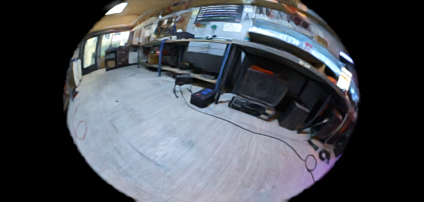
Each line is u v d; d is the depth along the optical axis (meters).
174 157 0.383
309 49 0.473
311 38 0.367
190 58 1.677
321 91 0.782
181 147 0.462
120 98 0.706
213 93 0.953
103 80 0.954
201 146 0.500
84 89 0.481
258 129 0.722
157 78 1.407
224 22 1.012
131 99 0.752
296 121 0.669
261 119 0.870
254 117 0.887
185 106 0.861
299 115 0.632
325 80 0.327
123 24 1.014
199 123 0.693
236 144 0.551
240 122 0.783
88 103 0.382
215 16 0.968
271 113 0.787
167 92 1.037
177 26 1.344
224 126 0.708
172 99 0.924
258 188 0.184
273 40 0.748
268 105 0.792
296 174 0.190
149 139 0.445
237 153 0.477
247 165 0.384
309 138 0.580
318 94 0.840
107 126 0.360
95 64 1.322
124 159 0.226
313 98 0.926
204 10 0.923
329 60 0.424
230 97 1.218
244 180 0.270
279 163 0.363
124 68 1.845
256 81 0.749
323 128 0.425
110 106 0.548
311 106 0.991
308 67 0.393
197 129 0.631
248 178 0.283
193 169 0.333
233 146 0.532
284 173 0.254
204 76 1.217
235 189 0.206
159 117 0.652
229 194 0.168
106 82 0.920
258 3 0.417
